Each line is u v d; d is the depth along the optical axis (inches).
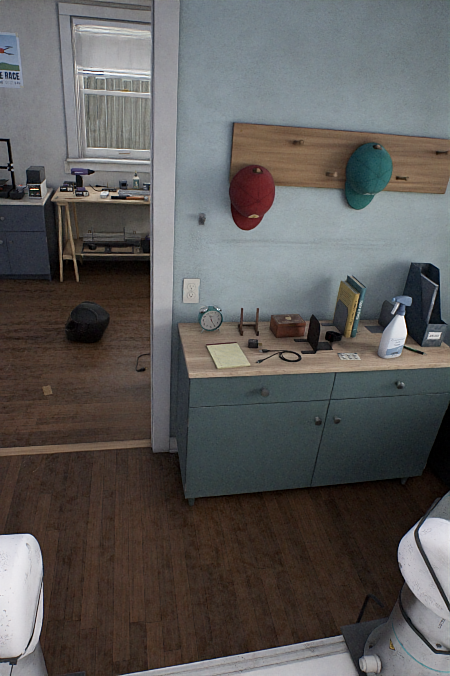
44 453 91.79
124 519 79.60
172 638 62.81
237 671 30.39
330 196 75.93
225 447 75.51
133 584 69.30
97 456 92.37
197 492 79.34
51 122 163.68
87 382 114.34
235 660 30.56
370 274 84.47
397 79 68.94
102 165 173.30
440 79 70.06
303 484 83.36
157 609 66.22
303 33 63.73
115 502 82.66
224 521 80.86
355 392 75.00
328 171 73.14
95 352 126.97
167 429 92.15
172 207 71.38
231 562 73.88
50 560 71.63
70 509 80.51
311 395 73.56
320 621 66.39
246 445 76.15
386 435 81.25
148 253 169.98
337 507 85.46
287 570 73.33
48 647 60.43
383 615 67.78
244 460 77.72
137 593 68.11
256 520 81.55
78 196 158.37
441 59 68.66
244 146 68.98
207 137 68.08
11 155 156.82
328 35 64.40
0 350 124.15
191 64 63.10
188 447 74.04
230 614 66.39
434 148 74.47
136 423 102.18
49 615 64.16
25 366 118.38
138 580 69.94
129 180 178.22
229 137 68.64
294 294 83.55
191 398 69.48
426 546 20.78
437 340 79.46
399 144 73.11
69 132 165.70
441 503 23.05
